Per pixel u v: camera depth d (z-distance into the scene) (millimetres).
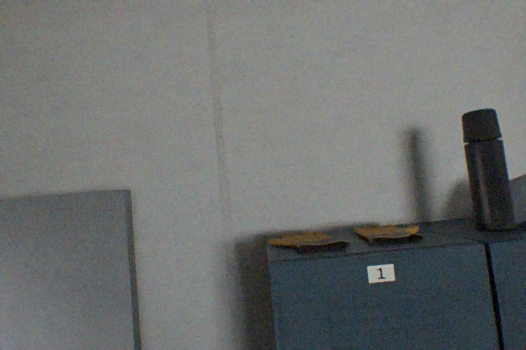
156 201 1091
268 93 1122
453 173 1094
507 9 1144
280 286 623
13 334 685
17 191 1097
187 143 1108
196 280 1067
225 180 1093
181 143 1108
